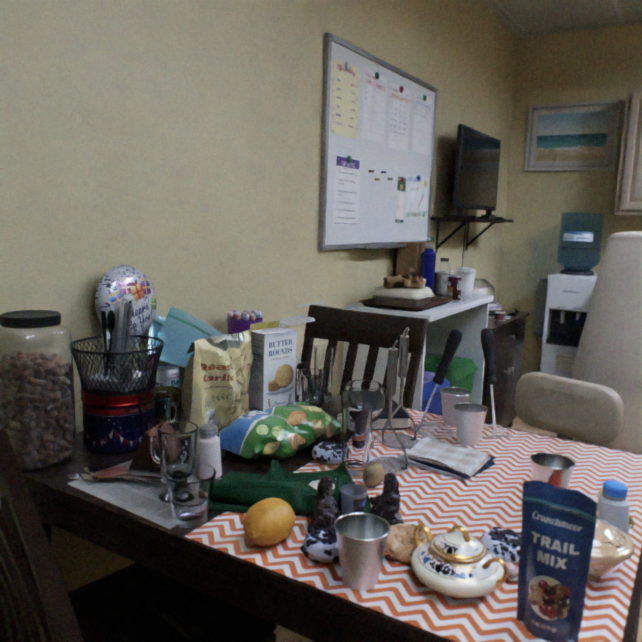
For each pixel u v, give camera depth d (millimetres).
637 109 3826
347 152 2523
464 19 3492
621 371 2437
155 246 1719
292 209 2262
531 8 3837
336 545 976
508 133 4464
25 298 1404
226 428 1417
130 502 1169
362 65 2548
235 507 1149
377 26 2649
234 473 1304
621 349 2431
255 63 1994
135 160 1626
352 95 2505
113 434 1394
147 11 1605
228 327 1926
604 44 4161
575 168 4330
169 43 1680
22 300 1398
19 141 1351
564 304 4151
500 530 1034
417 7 2961
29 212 1389
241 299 2068
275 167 2147
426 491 1253
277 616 986
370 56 2584
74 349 1366
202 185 1850
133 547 1150
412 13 2922
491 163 3746
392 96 2808
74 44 1438
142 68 1612
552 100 4371
